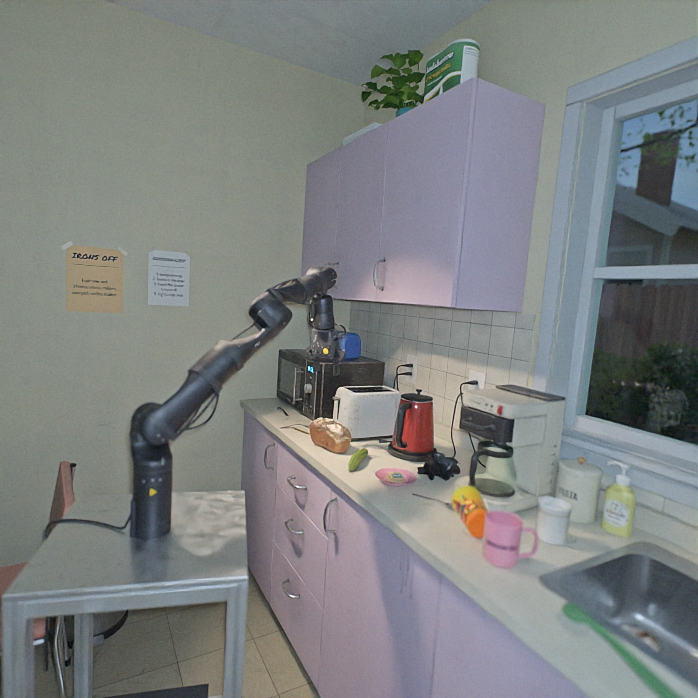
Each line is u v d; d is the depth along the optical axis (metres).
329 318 1.571
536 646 0.807
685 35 1.166
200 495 1.404
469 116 1.375
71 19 1.849
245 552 1.115
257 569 2.200
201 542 1.146
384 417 1.852
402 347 2.198
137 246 2.071
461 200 1.403
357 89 2.482
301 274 2.452
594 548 1.118
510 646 0.885
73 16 1.851
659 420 4.557
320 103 2.393
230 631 1.028
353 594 1.406
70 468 1.635
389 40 2.033
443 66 1.626
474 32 1.799
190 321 2.225
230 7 1.877
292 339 2.495
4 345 1.885
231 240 2.267
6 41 1.763
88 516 1.236
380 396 1.836
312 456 1.617
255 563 2.227
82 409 2.053
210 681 1.747
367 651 1.335
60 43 1.843
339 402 1.844
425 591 1.106
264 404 2.313
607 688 0.703
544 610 0.874
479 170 1.419
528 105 1.481
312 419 2.096
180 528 1.206
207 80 2.119
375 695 1.297
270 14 1.904
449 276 1.446
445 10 1.801
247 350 1.230
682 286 4.919
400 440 1.594
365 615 1.345
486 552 1.023
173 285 2.163
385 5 1.795
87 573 0.997
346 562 1.444
